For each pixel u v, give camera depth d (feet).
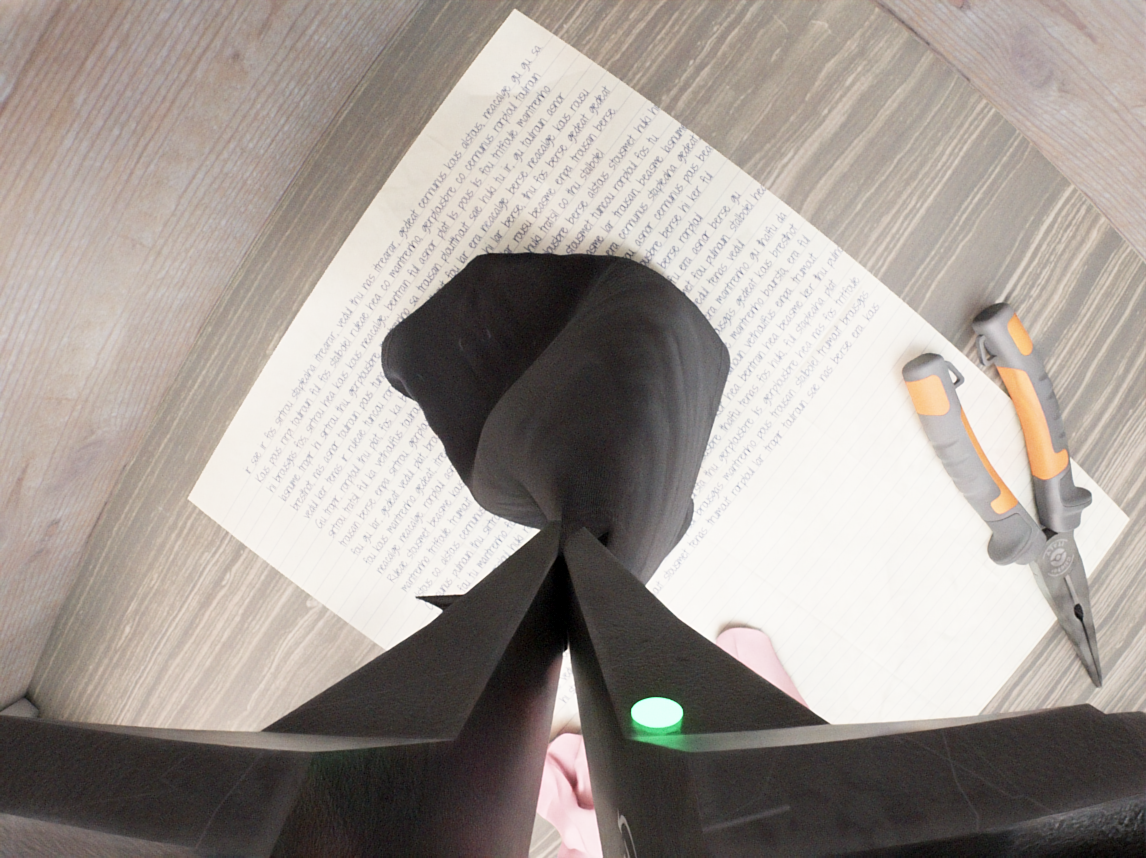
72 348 0.738
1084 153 0.848
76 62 0.491
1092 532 1.007
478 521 1.036
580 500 0.340
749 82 0.933
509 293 0.947
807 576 1.032
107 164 0.609
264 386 1.018
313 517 1.045
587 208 0.966
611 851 0.206
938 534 1.016
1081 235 0.942
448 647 0.206
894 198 0.948
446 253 0.982
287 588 1.065
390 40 0.931
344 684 0.183
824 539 1.023
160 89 0.607
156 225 0.748
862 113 0.932
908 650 1.045
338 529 1.046
